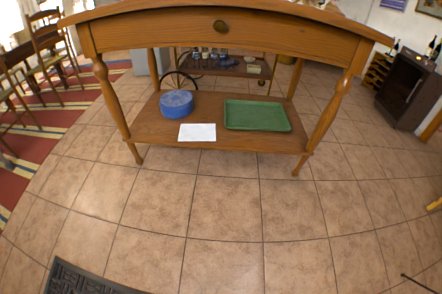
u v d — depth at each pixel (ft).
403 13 3.986
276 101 3.462
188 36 1.374
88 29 1.221
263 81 5.307
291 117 3.089
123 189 2.593
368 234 2.115
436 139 4.355
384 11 5.034
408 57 3.413
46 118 3.835
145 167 2.959
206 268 1.875
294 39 1.328
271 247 2.102
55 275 1.349
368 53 1.264
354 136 3.948
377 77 5.728
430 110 3.541
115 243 1.946
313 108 4.739
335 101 1.788
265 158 3.276
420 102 3.437
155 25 1.287
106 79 1.758
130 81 5.450
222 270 1.867
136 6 1.036
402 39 4.477
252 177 2.953
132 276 1.669
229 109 3.127
